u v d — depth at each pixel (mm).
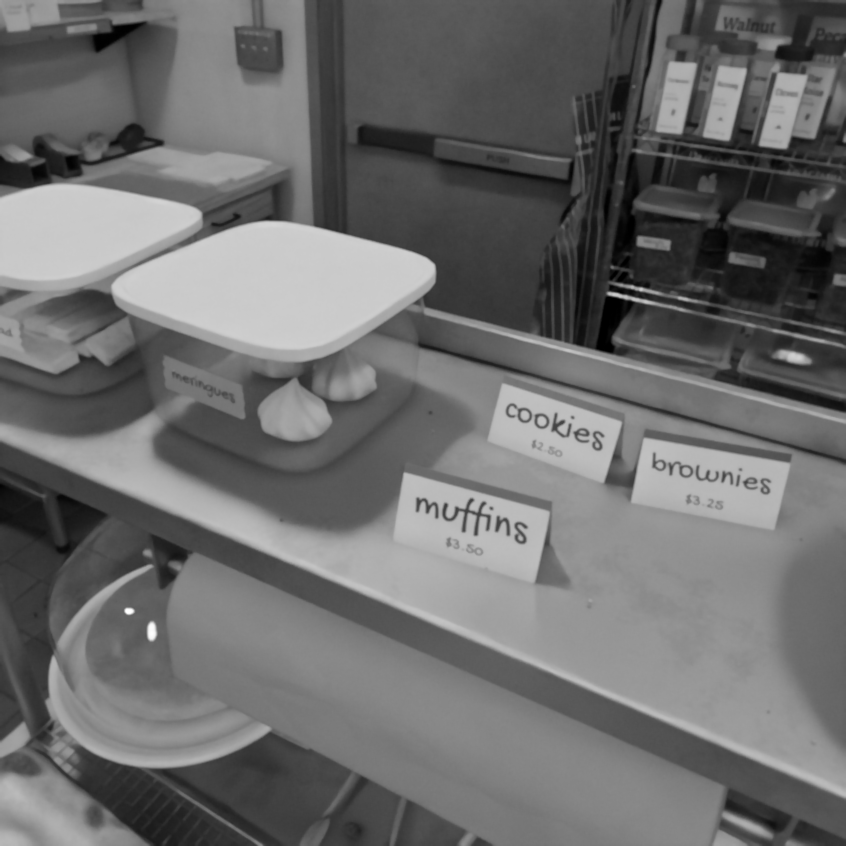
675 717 358
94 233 584
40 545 2396
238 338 446
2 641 761
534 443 524
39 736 845
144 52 2850
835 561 449
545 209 2526
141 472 499
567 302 1924
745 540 462
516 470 513
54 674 781
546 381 612
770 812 1747
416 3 2405
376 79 2587
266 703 544
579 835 448
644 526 470
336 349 454
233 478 497
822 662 387
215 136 2881
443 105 2521
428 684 484
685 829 421
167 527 480
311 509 474
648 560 445
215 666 555
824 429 530
